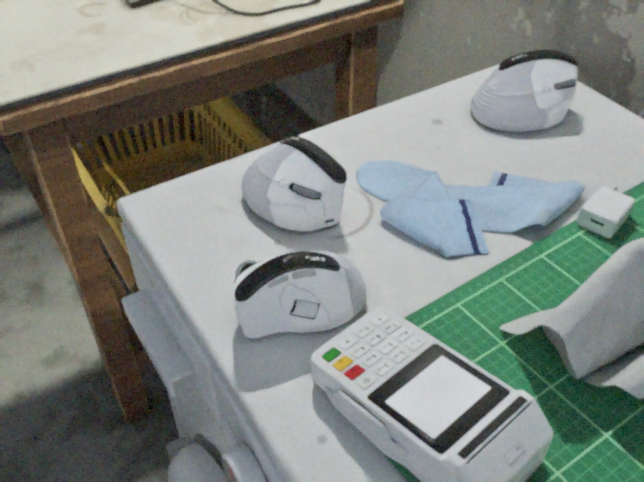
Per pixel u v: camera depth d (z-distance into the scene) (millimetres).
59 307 1734
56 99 965
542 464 483
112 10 1124
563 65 764
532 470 470
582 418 509
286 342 567
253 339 569
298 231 662
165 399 1537
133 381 1422
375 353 515
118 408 1521
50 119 969
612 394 524
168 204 693
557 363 545
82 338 1662
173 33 1067
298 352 559
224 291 608
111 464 1425
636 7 838
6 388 1562
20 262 1849
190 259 637
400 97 1339
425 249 644
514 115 761
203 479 705
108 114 1057
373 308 592
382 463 489
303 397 529
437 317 580
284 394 531
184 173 1819
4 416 1509
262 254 641
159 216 680
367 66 1261
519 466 443
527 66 762
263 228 666
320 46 1192
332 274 549
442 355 508
